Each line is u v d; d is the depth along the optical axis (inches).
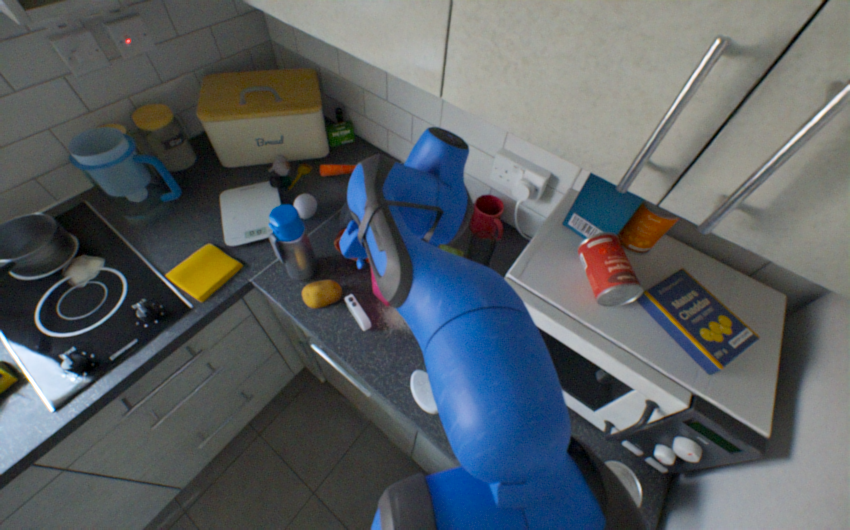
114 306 33.76
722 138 14.50
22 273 34.21
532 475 10.10
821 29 11.22
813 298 28.25
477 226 40.77
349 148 49.60
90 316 33.04
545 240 28.85
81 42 34.70
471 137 39.10
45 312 32.98
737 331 23.72
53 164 38.59
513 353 10.96
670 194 17.09
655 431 25.48
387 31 21.43
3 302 33.26
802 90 12.29
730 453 22.15
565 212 30.81
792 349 26.12
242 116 40.66
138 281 35.43
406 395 31.08
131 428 36.31
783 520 19.22
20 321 32.34
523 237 42.35
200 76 45.73
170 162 43.55
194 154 45.58
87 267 35.91
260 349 47.72
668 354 23.81
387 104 44.03
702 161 15.43
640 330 24.71
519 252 41.01
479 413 10.08
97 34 36.04
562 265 27.50
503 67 18.35
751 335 23.62
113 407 33.08
